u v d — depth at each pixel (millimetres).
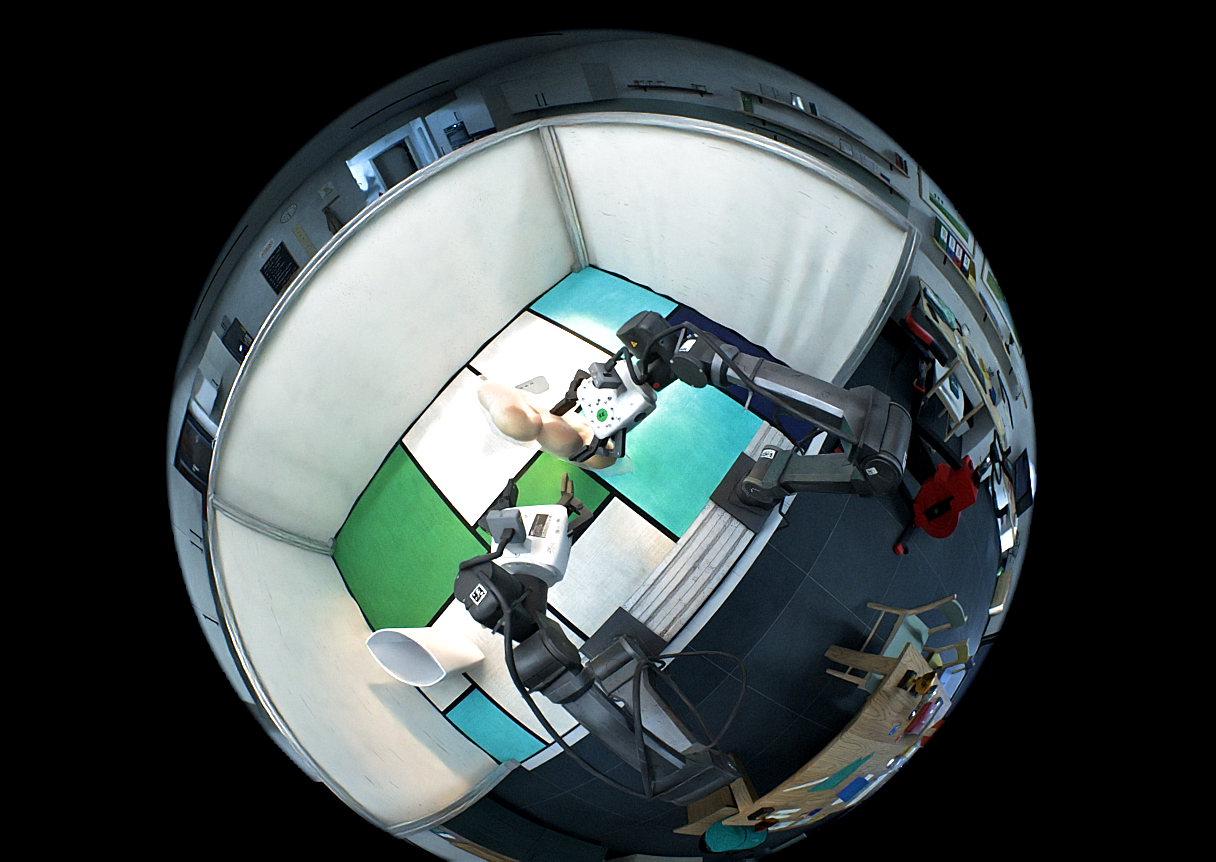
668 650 619
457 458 839
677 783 200
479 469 818
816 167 236
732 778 194
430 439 874
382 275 539
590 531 729
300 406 530
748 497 606
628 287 961
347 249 407
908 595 1135
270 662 195
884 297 363
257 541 439
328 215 1788
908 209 567
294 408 513
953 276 595
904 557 1235
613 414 510
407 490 832
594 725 250
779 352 782
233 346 1215
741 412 771
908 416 246
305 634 413
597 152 539
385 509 824
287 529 613
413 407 875
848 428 273
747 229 529
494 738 567
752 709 1156
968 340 825
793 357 756
